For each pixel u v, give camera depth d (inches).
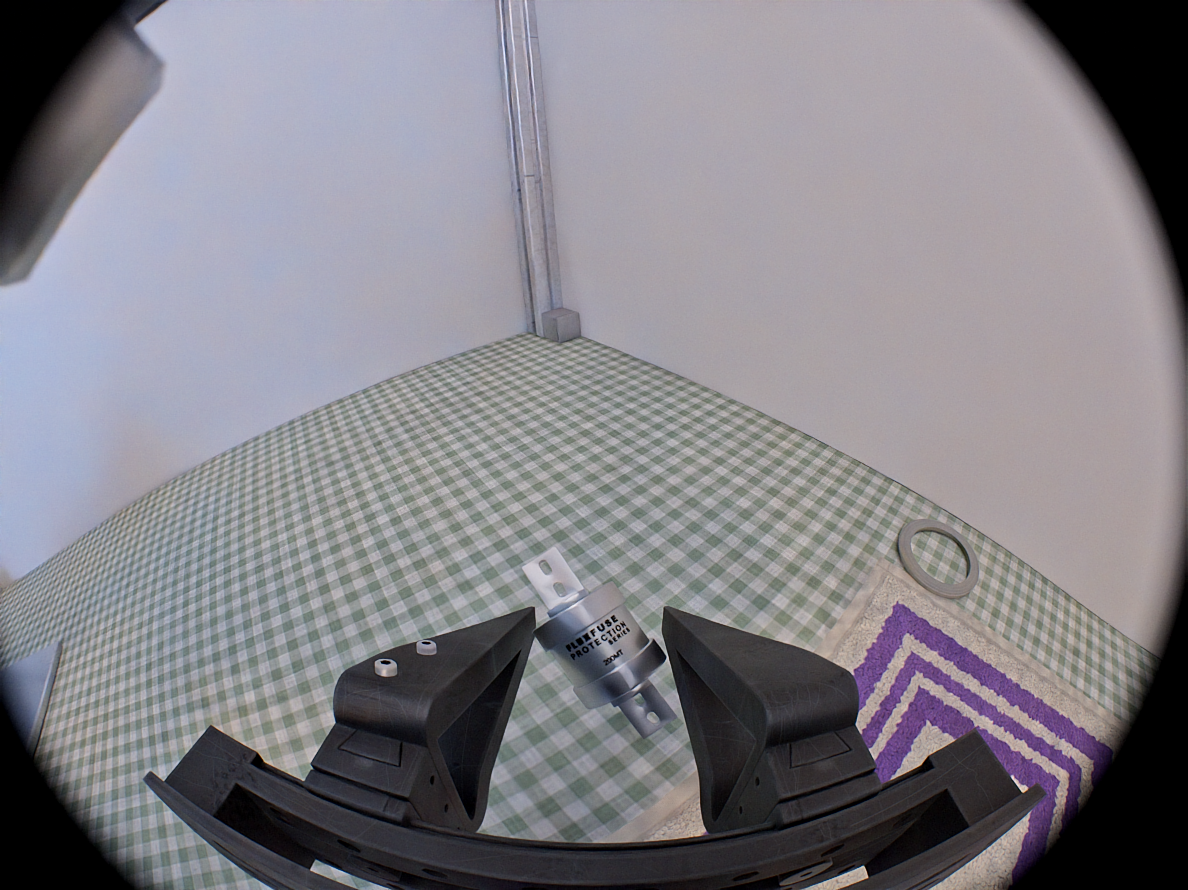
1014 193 4.61
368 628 9.02
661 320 18.25
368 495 13.36
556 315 22.55
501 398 18.20
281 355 17.14
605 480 13.21
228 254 13.43
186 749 4.83
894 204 8.21
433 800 2.15
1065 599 5.28
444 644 3.55
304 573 10.46
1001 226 5.50
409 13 11.97
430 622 9.23
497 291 22.83
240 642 8.16
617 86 13.80
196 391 14.73
